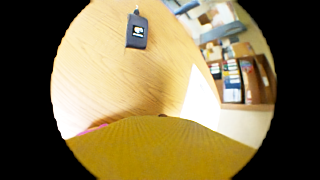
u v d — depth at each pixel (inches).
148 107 4.33
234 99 36.45
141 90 4.10
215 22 339.03
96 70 2.59
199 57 10.02
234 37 56.56
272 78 15.33
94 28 2.20
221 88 52.47
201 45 91.76
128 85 3.63
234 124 32.29
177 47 6.52
